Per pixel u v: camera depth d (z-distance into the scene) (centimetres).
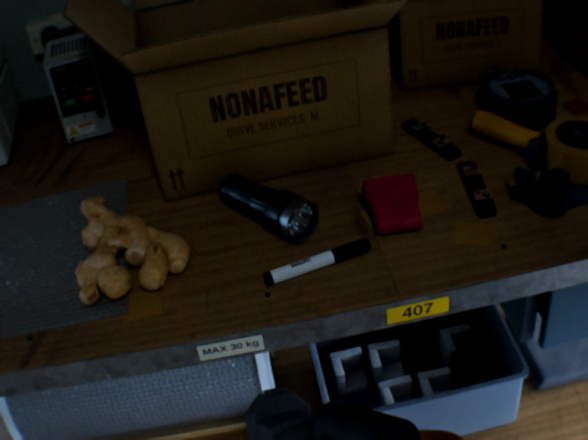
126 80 138.0
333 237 92.2
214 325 82.3
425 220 92.6
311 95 97.2
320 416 51.0
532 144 96.2
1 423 175.1
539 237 87.2
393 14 86.8
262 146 100.4
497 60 117.8
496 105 105.7
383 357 145.4
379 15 86.0
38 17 128.4
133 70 88.1
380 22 90.2
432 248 88.1
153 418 129.7
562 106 111.3
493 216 91.4
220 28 114.4
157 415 129.2
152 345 80.8
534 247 85.8
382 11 84.1
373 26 91.9
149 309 85.6
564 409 133.5
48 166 115.6
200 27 113.7
